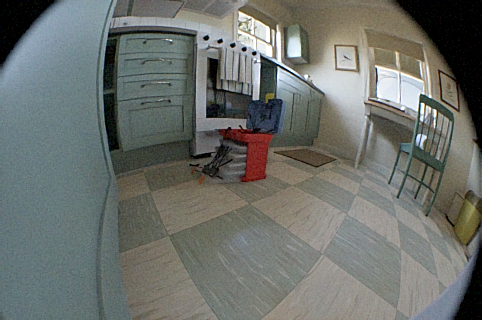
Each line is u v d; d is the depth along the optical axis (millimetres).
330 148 1807
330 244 345
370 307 155
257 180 713
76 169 128
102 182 256
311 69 1498
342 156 1666
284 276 276
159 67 559
